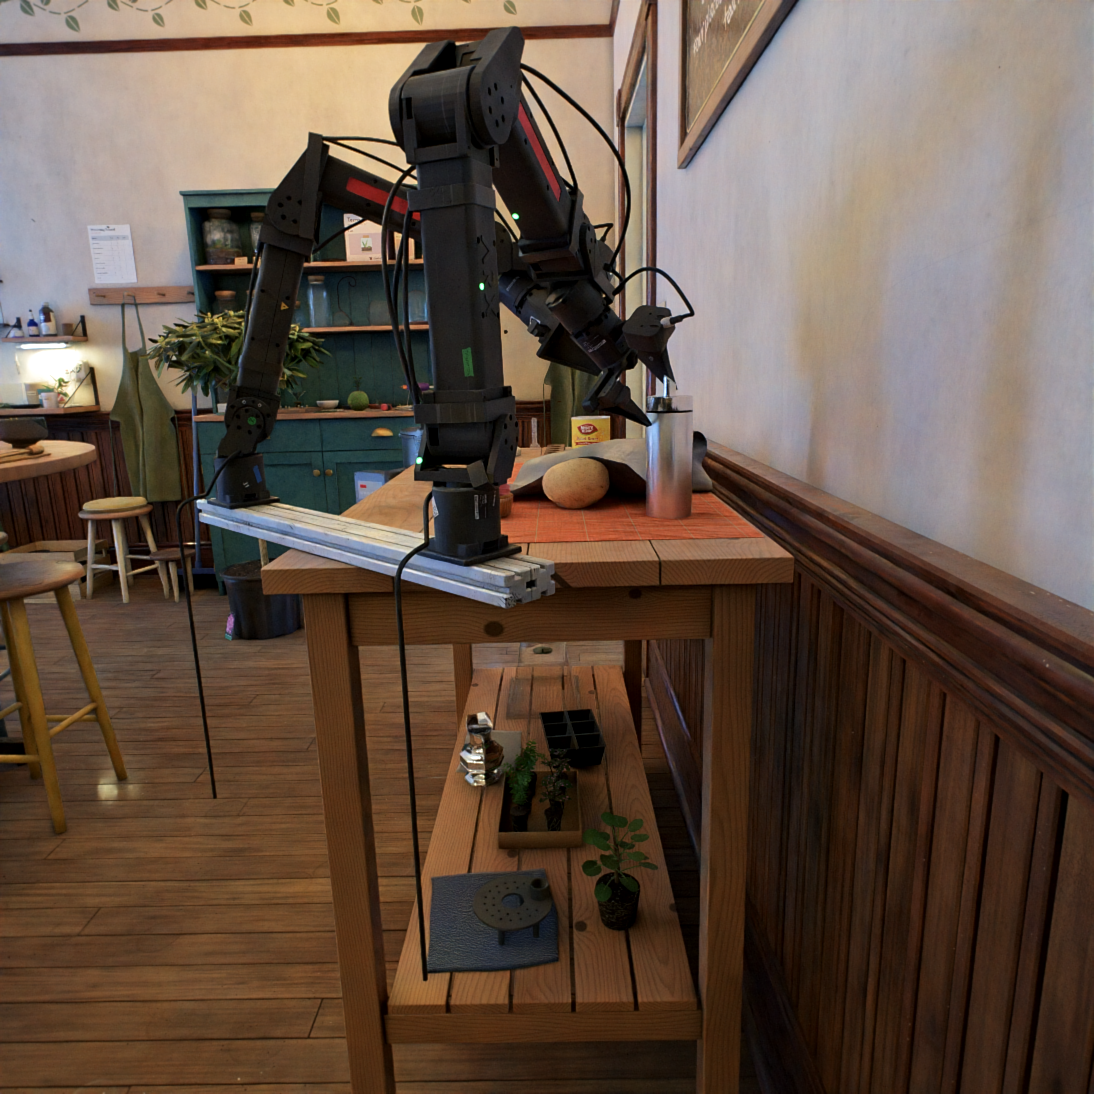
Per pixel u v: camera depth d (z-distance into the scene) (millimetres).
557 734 1616
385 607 850
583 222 854
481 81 594
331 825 896
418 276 3875
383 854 1758
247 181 3829
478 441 670
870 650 777
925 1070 677
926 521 681
